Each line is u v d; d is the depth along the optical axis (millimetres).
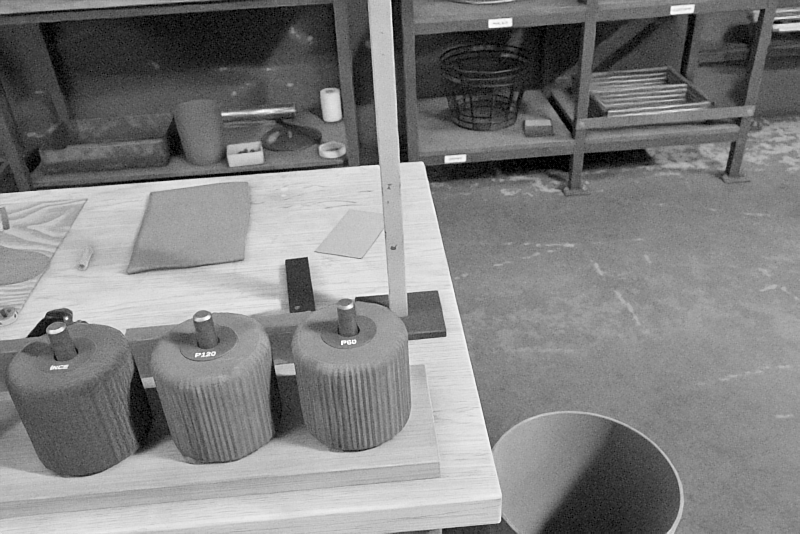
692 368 2045
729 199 2828
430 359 785
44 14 2417
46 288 939
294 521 630
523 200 2907
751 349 2099
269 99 3255
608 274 2448
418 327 816
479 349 2159
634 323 2224
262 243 1005
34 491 634
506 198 2928
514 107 3052
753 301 2285
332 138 2970
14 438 688
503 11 2548
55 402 592
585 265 2500
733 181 2935
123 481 638
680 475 1739
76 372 609
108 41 3074
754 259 2478
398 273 800
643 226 2694
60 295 924
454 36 3161
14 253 1006
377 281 914
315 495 642
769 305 2265
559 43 3210
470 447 678
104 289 930
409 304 853
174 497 639
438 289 893
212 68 3164
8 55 3077
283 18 3071
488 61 3231
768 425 1856
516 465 1330
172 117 3027
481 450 675
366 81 3241
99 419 617
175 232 1026
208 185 1147
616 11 2575
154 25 3051
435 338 814
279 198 1114
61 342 613
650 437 1842
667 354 2099
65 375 607
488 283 2440
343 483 645
